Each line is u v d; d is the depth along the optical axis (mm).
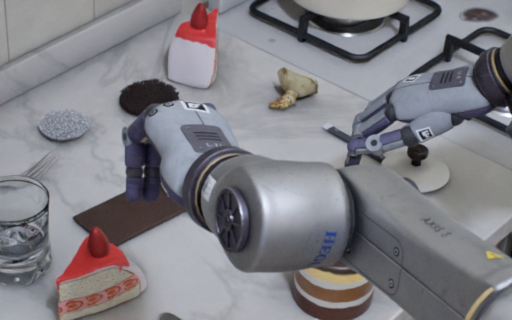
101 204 1510
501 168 1612
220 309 1386
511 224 1547
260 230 839
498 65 1326
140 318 1370
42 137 1624
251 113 1686
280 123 1671
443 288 781
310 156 1616
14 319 1360
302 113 1691
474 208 1545
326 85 1747
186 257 1452
